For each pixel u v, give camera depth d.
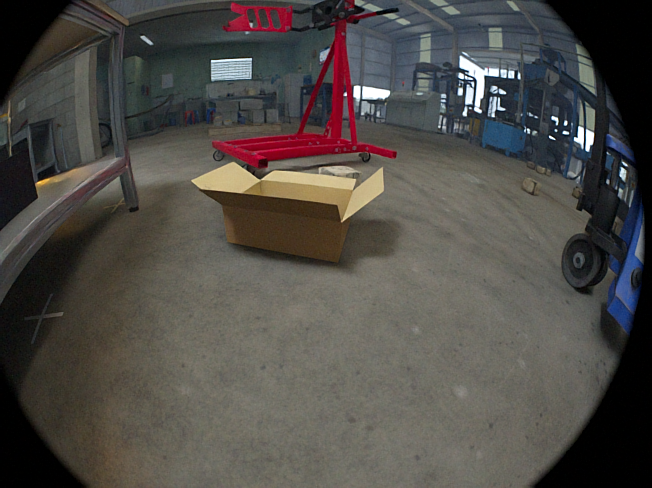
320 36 5.389
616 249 0.264
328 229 0.553
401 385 0.313
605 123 0.255
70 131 1.968
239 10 1.221
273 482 0.189
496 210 0.975
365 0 10.735
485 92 5.186
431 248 0.658
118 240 0.643
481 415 0.241
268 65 7.663
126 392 0.259
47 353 0.252
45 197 0.371
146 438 0.205
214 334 0.390
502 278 0.529
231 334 0.394
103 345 0.322
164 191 1.036
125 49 4.507
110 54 0.498
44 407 0.154
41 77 1.265
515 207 1.050
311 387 0.316
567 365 0.254
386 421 0.264
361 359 0.359
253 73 7.663
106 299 0.423
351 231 0.731
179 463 0.188
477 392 0.278
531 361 0.299
